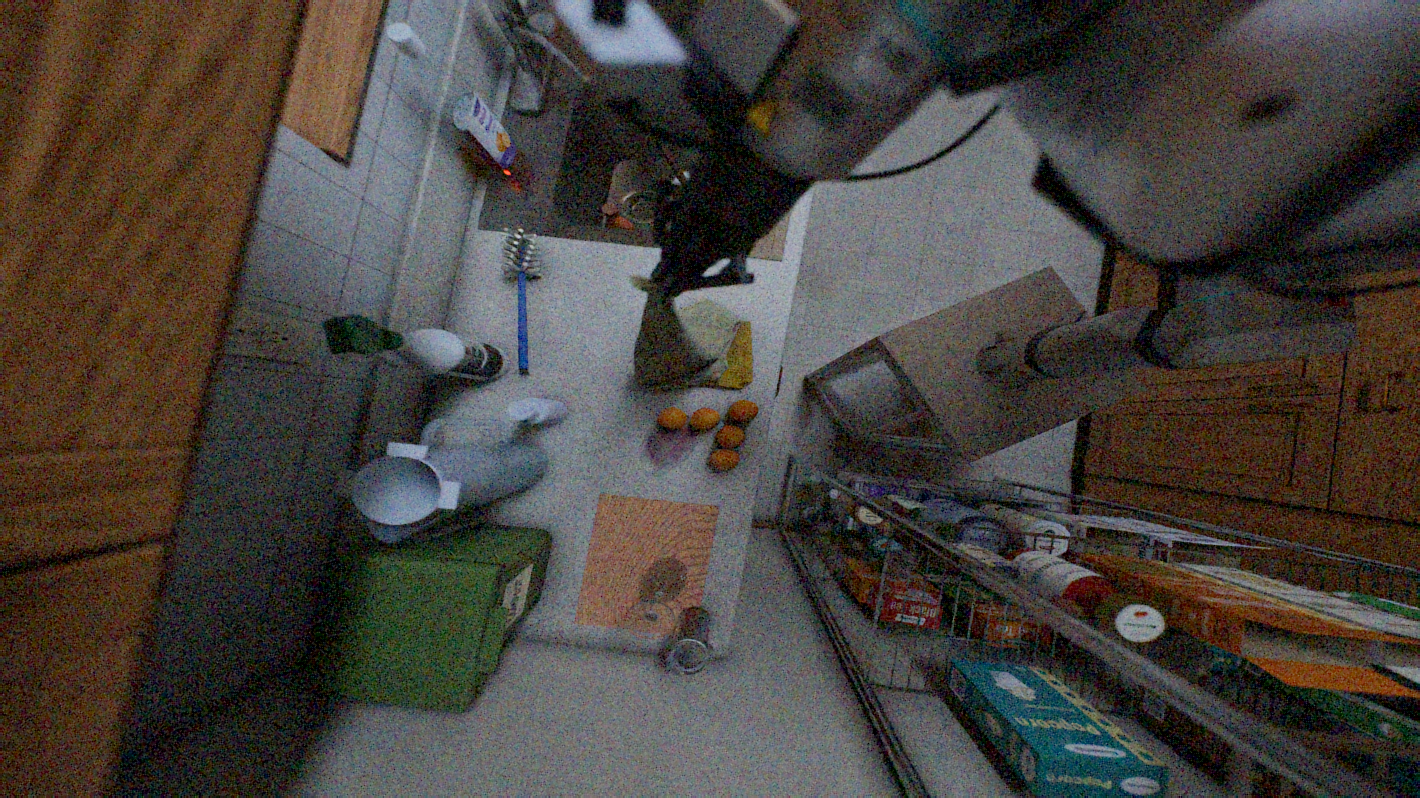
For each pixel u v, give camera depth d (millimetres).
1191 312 441
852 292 1585
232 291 175
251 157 159
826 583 1003
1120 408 1349
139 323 138
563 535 642
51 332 120
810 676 621
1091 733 459
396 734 439
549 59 658
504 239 663
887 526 1158
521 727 467
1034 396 794
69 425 127
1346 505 830
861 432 1423
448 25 570
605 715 498
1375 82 80
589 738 461
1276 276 386
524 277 628
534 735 457
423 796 376
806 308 1583
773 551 1210
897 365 802
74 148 118
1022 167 1608
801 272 1589
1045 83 148
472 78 616
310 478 497
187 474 172
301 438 477
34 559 125
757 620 778
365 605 429
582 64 136
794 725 515
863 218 1599
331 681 426
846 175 218
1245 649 410
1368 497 804
